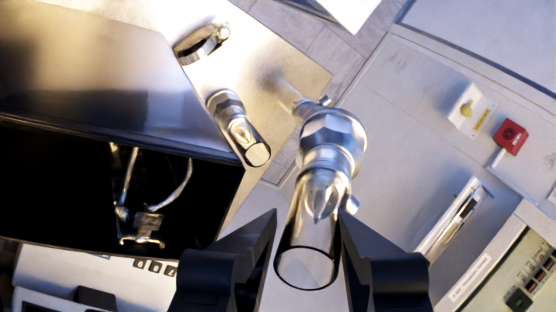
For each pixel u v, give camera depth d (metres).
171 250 0.215
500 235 0.882
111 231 0.205
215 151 0.194
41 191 0.202
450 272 1.092
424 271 0.121
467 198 1.033
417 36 1.525
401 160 1.391
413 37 1.539
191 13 0.428
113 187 0.235
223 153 0.196
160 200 0.255
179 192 0.234
